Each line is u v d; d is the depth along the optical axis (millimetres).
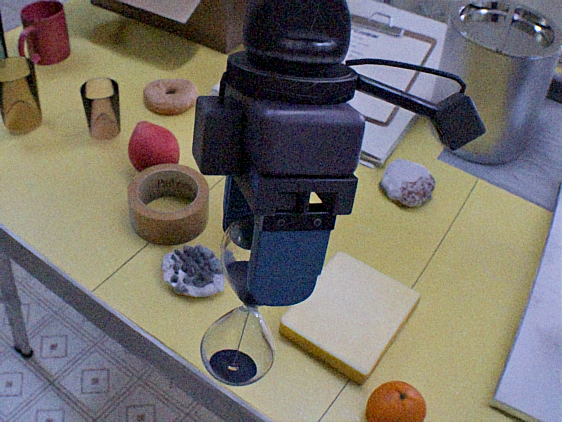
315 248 315
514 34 780
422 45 1049
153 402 1393
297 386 607
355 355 600
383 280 670
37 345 1541
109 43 1176
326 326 632
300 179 293
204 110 316
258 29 298
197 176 799
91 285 736
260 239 310
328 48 292
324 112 284
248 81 301
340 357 600
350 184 295
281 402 595
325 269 692
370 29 1103
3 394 1433
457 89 801
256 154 293
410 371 602
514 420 537
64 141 955
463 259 708
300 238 311
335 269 691
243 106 318
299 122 281
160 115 986
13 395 1430
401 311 634
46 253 781
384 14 1110
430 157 857
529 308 621
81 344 1535
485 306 651
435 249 726
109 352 1511
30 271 832
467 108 306
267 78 294
